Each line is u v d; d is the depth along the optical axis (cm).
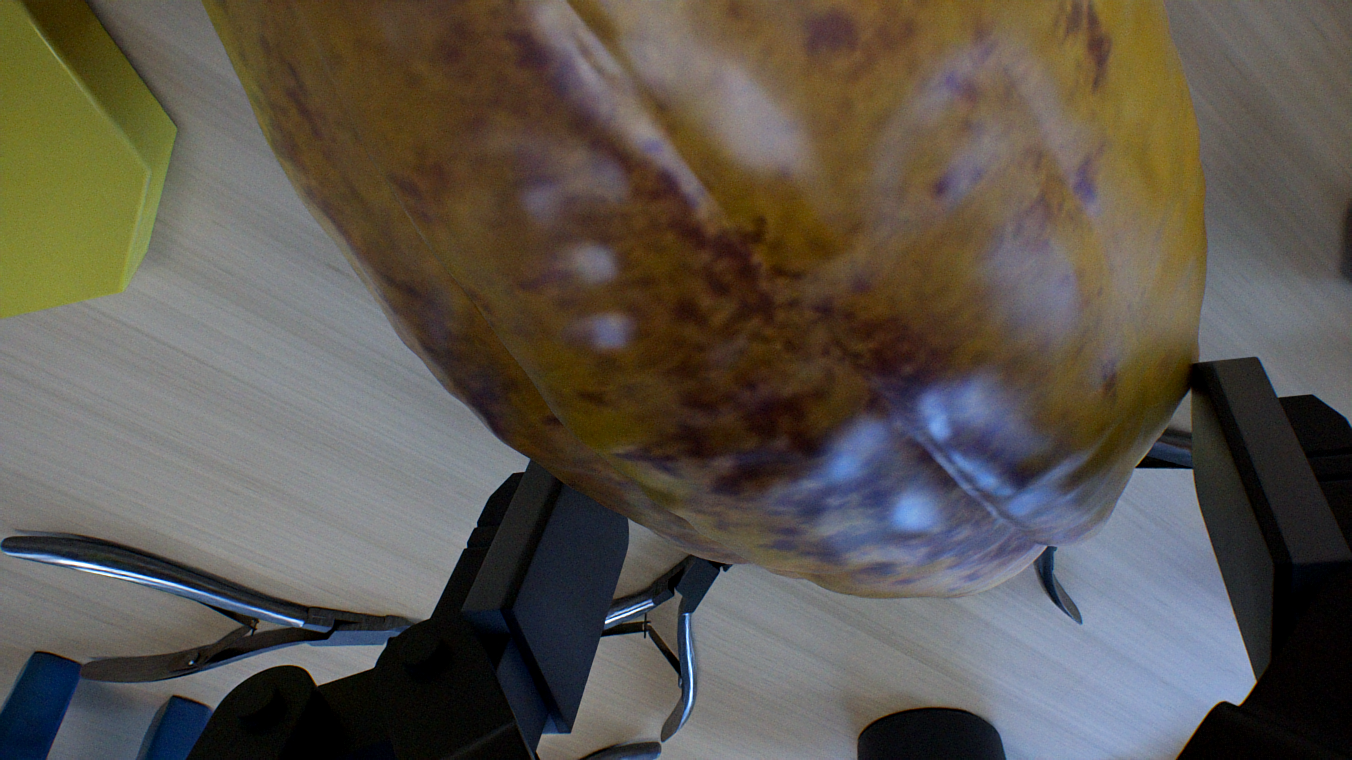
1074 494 11.8
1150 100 9.5
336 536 26.7
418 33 7.6
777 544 11.3
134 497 25.7
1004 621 28.7
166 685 32.6
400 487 25.1
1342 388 21.9
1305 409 12.3
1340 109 17.3
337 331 21.5
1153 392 11.9
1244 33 16.4
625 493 11.7
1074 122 8.8
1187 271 10.9
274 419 23.5
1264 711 8.7
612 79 7.5
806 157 7.8
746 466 10.0
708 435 9.6
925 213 8.3
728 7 7.4
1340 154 17.9
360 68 7.9
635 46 7.4
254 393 22.9
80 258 18.5
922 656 30.1
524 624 12.6
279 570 27.9
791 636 29.5
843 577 12.6
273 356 22.1
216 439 24.1
